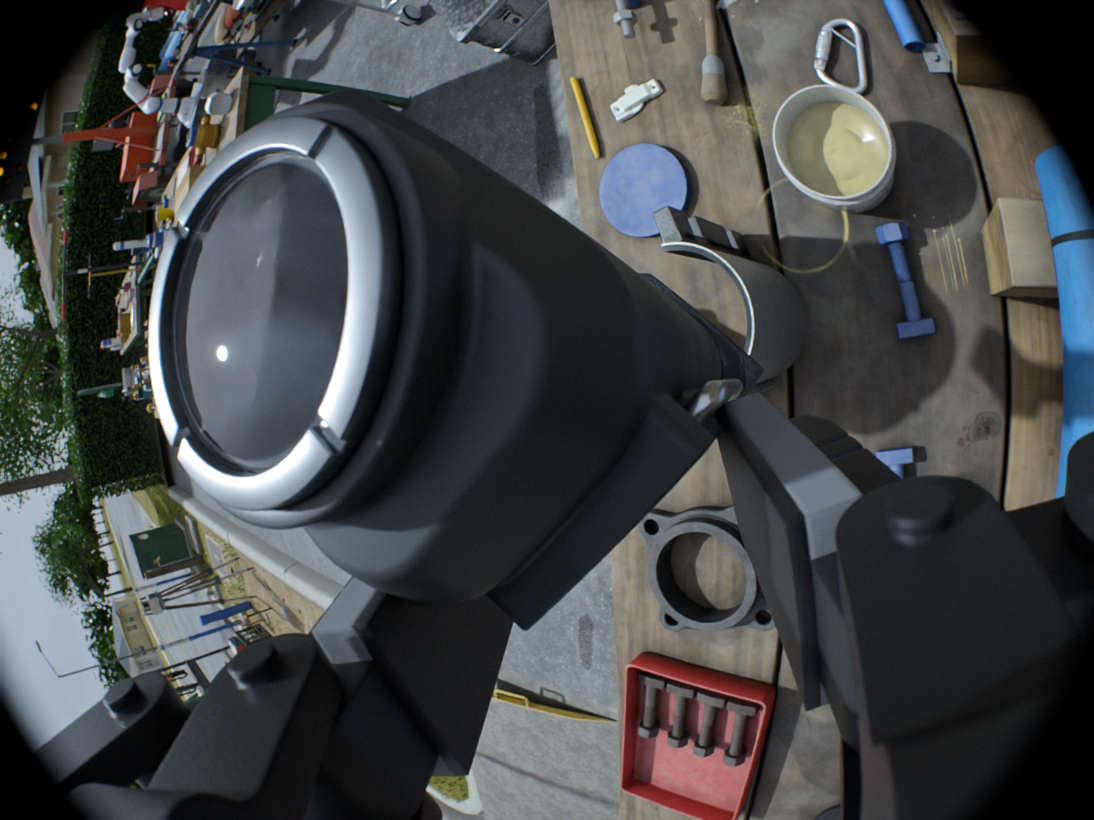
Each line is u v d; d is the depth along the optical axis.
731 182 0.554
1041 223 0.235
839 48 0.415
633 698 0.755
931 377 0.449
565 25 0.637
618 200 0.644
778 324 0.448
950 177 0.381
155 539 5.767
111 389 4.618
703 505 0.660
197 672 5.407
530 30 1.415
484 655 0.064
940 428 0.449
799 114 0.424
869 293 0.480
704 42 0.520
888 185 0.403
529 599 0.051
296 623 3.623
